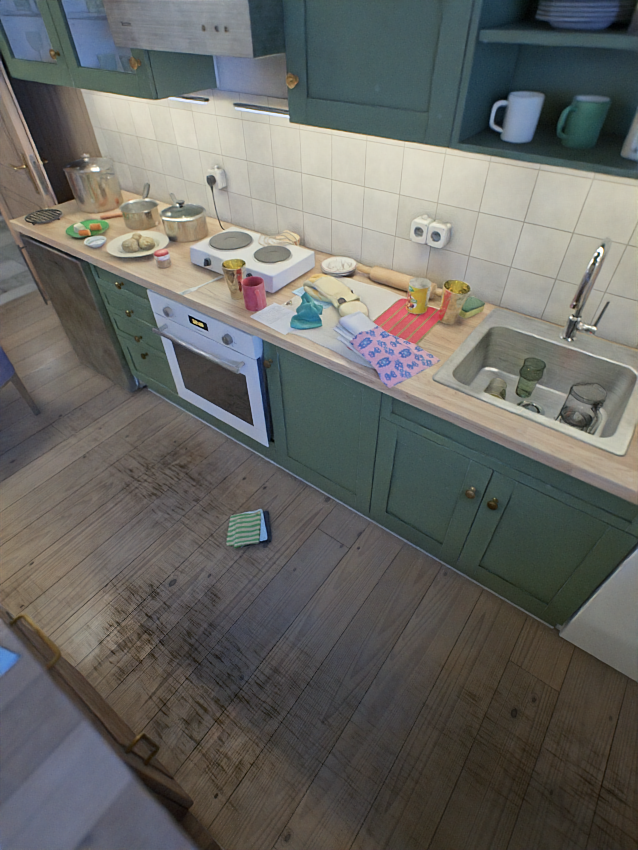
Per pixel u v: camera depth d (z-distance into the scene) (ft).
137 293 6.768
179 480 7.481
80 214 7.792
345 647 5.598
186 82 5.673
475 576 6.073
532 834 4.367
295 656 5.534
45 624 5.858
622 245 4.360
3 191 9.966
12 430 8.369
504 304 5.402
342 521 6.874
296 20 3.947
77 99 7.928
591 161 3.331
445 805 4.529
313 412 5.809
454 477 4.921
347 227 6.095
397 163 5.200
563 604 5.008
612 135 3.820
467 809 4.504
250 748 4.888
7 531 6.849
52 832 2.206
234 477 7.505
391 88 3.829
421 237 5.369
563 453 3.812
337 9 3.730
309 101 4.297
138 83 5.442
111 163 7.642
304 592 6.101
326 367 5.105
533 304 5.196
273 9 3.890
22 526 6.907
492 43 3.512
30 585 6.236
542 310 5.174
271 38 3.992
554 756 4.793
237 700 5.211
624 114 3.767
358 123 4.139
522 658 5.475
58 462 7.801
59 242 6.993
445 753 4.828
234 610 5.945
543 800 4.543
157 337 7.140
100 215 7.744
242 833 4.407
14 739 2.477
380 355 4.581
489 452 4.414
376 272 5.819
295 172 6.088
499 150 3.593
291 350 5.094
